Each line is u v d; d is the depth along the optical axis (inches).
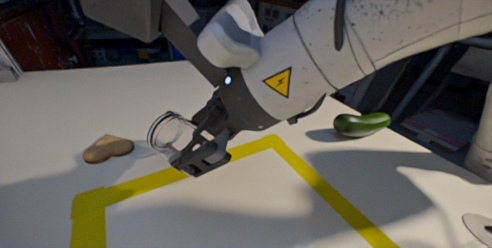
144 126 14.91
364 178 12.71
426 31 4.13
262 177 12.01
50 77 19.70
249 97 6.27
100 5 5.11
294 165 13.06
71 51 45.85
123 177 11.10
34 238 8.41
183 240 8.75
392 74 61.43
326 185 11.95
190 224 9.34
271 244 8.94
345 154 14.44
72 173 11.04
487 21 3.87
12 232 8.54
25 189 10.10
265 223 9.71
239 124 7.07
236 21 5.49
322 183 12.05
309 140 15.39
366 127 15.07
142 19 5.15
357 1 4.25
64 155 12.01
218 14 5.35
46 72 20.47
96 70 22.06
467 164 15.27
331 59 4.90
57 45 39.19
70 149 12.43
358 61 4.82
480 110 95.48
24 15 30.90
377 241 9.52
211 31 4.66
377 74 53.92
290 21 5.46
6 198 9.67
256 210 10.22
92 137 13.46
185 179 11.38
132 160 12.15
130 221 9.21
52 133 13.44
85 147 12.67
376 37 4.37
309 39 4.94
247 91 6.22
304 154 14.03
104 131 14.05
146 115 16.08
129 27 5.38
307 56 5.08
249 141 14.63
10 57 18.70
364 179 12.64
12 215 9.08
